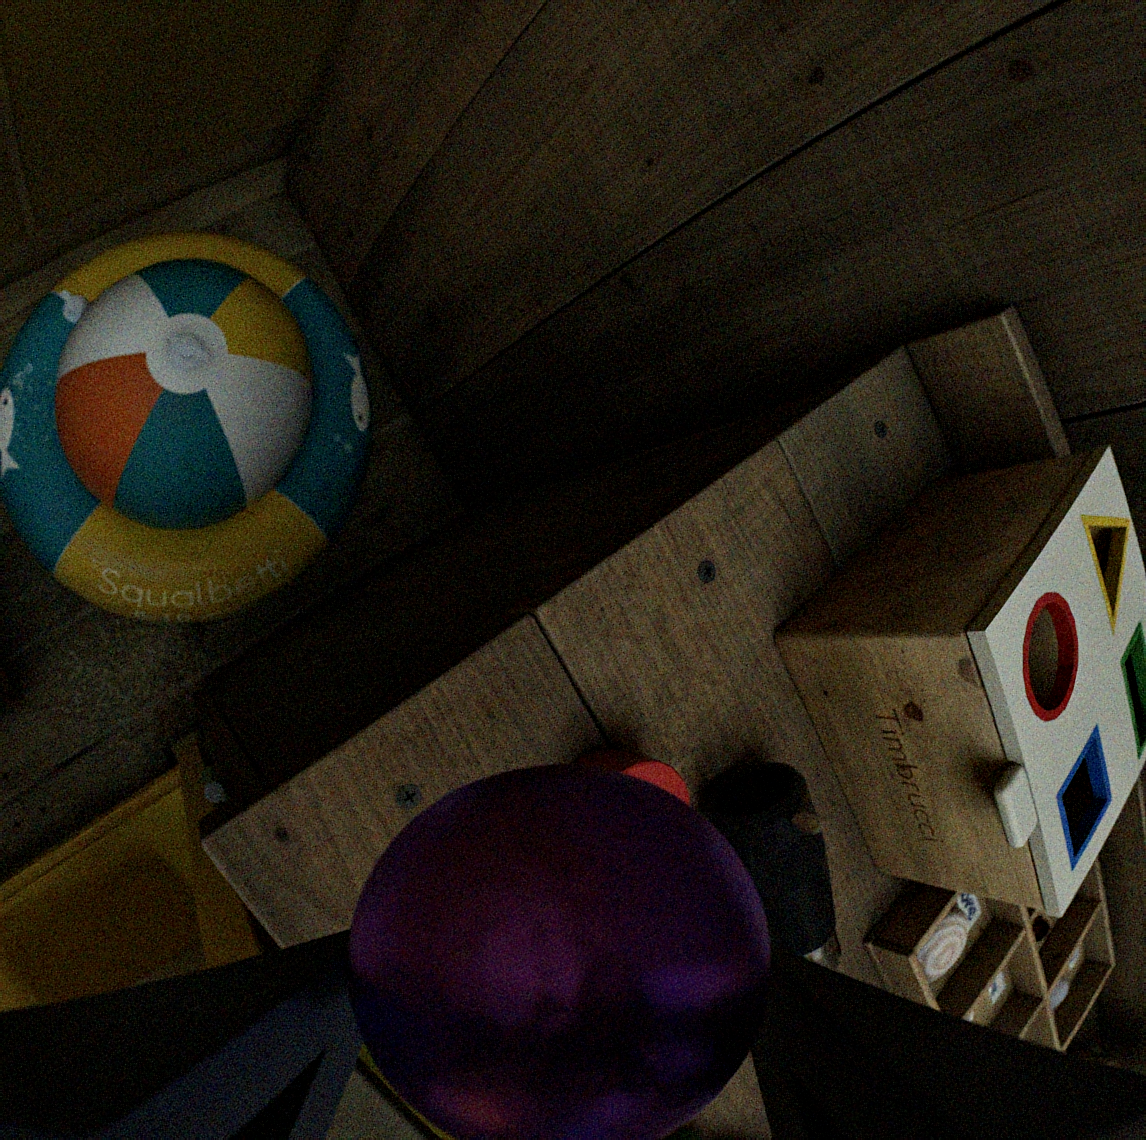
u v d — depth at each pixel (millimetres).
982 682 259
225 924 308
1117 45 232
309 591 986
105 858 657
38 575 836
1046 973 421
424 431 1049
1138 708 339
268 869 249
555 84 527
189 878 692
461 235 734
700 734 328
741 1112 328
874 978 371
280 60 748
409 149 722
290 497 865
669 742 321
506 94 572
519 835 66
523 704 295
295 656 658
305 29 711
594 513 527
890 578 329
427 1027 58
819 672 333
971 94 309
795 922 301
